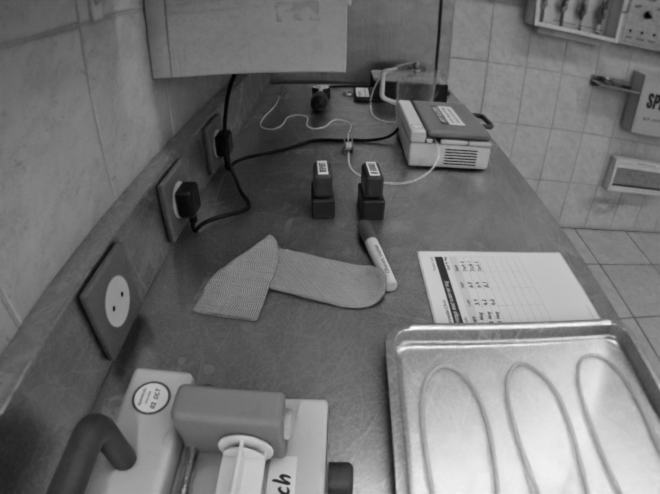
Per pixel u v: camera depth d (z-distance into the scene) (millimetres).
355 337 418
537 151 2019
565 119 1902
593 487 266
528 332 397
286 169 736
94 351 346
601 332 398
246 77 931
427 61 1226
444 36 1175
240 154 794
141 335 413
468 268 506
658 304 1712
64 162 341
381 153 798
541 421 324
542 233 576
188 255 528
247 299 457
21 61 260
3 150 255
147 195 461
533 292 468
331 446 319
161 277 491
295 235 566
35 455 244
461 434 321
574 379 359
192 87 674
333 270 499
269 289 476
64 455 153
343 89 1202
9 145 261
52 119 314
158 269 499
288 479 221
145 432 218
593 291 469
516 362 377
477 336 400
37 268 307
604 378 355
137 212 437
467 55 1763
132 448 209
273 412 211
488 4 1611
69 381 301
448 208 629
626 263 1994
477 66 1790
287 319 438
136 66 464
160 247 504
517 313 440
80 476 149
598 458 286
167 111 578
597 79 1753
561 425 318
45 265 319
